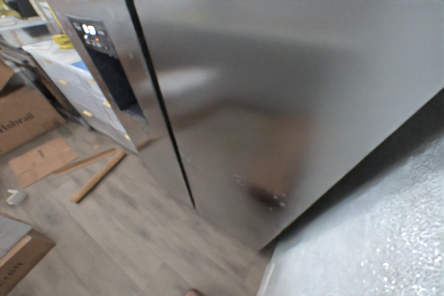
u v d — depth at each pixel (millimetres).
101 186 1446
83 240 1159
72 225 1226
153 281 1006
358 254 343
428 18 150
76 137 1866
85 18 421
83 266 1058
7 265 924
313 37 203
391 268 260
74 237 1172
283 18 206
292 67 237
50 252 1110
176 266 1057
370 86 204
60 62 1014
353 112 233
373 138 241
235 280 1009
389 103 205
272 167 408
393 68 183
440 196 238
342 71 209
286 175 399
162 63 377
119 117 772
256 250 1003
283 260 821
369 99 213
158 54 365
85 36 477
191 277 1019
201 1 245
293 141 322
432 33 154
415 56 169
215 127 426
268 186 473
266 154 388
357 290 304
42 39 1343
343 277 355
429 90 179
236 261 1075
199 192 861
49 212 1292
